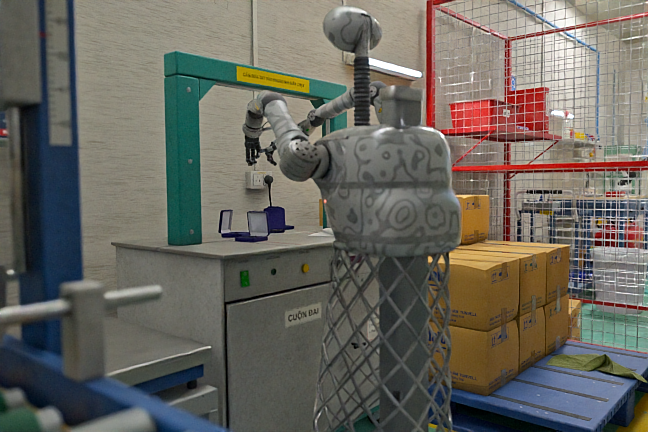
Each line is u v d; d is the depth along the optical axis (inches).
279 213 81.90
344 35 54.81
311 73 103.06
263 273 61.94
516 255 92.50
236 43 89.57
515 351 88.65
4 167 64.38
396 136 48.50
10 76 29.79
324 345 55.57
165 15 79.69
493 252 97.00
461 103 129.17
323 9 105.07
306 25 101.70
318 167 52.66
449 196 50.48
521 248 102.48
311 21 102.67
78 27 70.36
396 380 51.26
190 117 65.35
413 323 51.64
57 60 32.35
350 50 56.54
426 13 129.54
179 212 64.72
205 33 84.98
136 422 21.77
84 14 70.89
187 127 65.08
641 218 270.73
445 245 50.54
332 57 107.40
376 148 48.71
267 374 61.85
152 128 78.63
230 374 58.01
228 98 88.66
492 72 155.16
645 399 94.15
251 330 59.89
